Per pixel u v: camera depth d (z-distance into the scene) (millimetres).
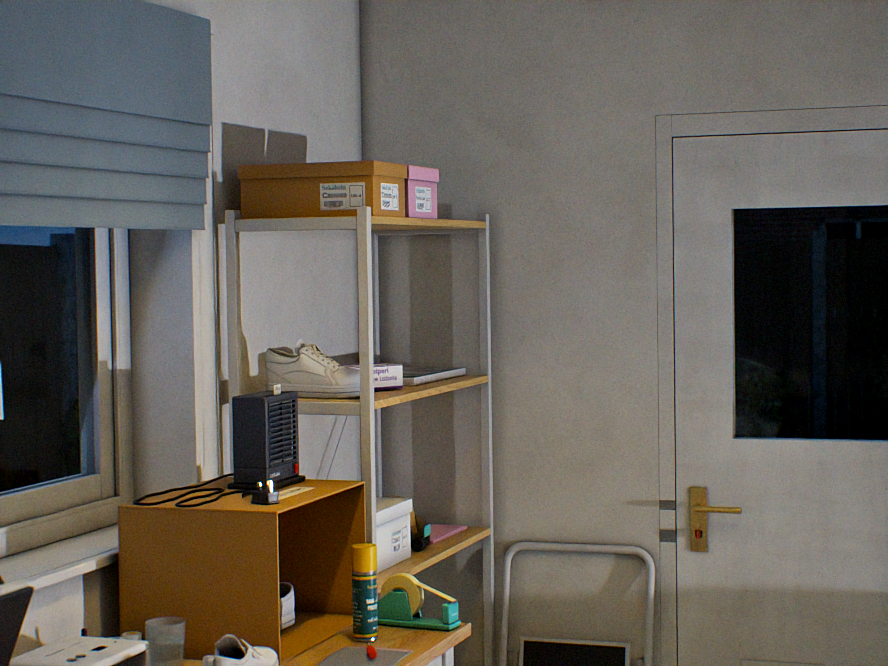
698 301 4358
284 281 4174
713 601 4380
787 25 4252
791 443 4294
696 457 4378
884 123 4183
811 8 4230
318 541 3664
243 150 3957
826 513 4272
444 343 4598
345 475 4544
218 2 3837
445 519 4619
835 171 4228
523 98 4493
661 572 4423
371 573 3404
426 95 4584
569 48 4444
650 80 4375
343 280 4532
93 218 3279
